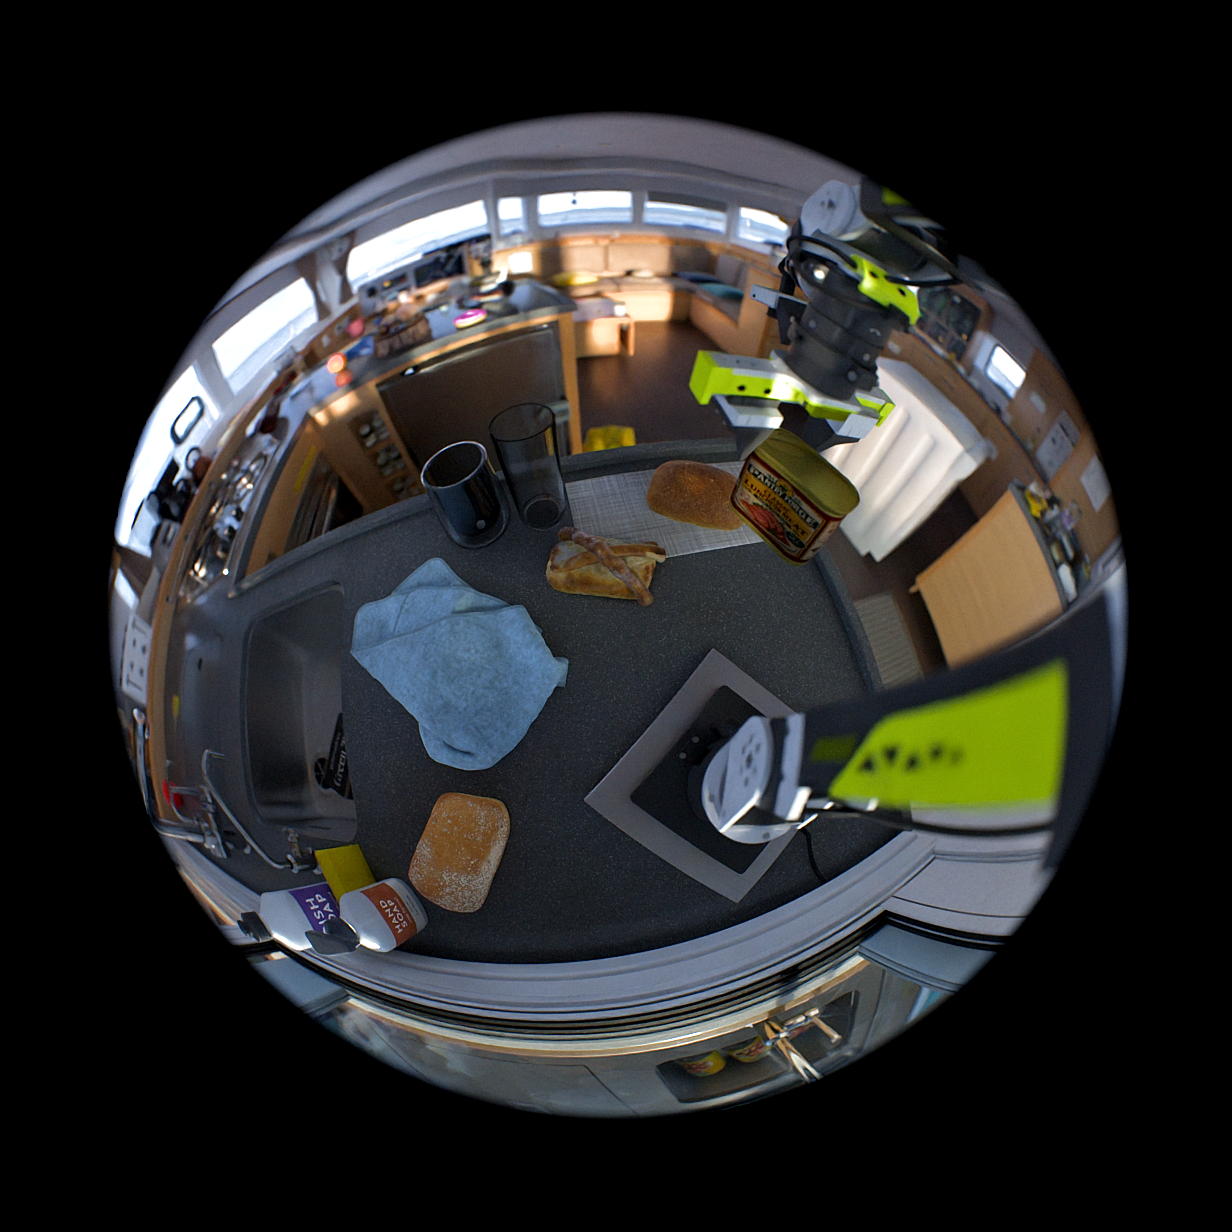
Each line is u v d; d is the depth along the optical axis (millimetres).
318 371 815
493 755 317
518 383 985
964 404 1400
